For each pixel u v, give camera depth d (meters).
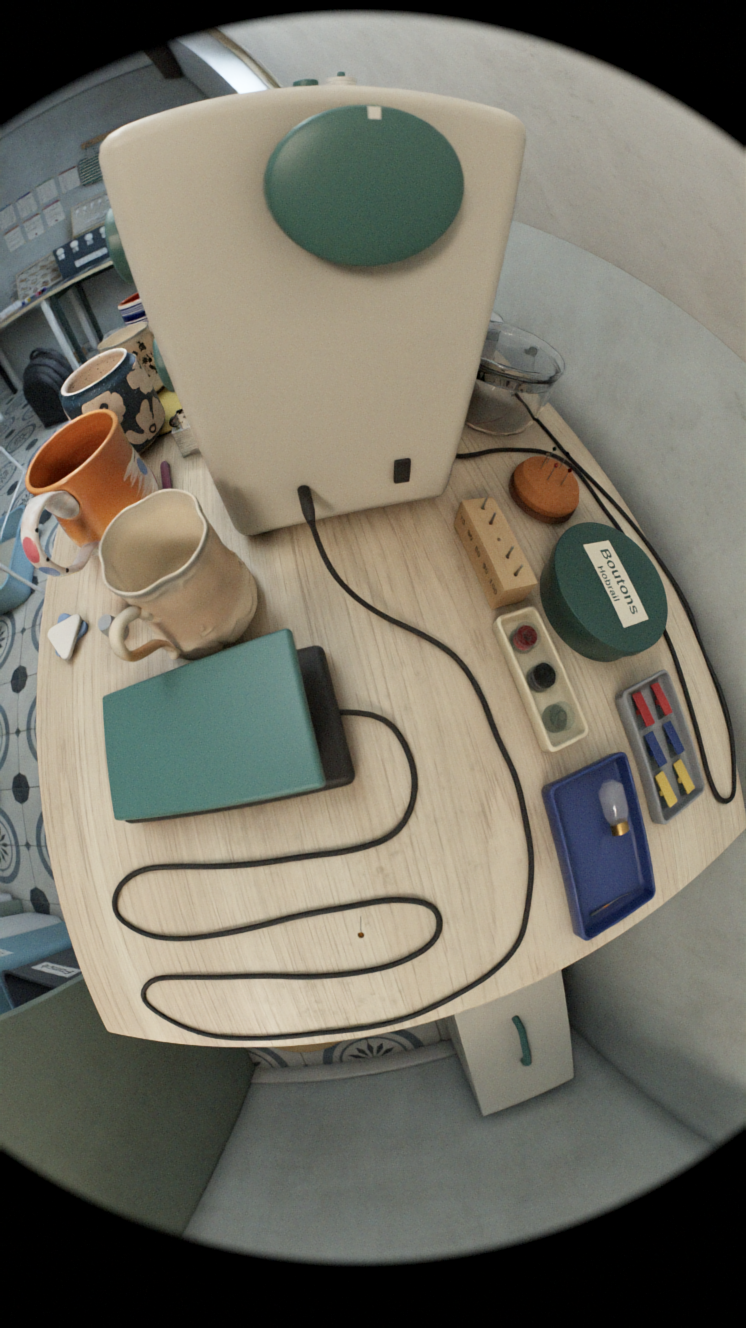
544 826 0.208
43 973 0.329
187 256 0.086
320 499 0.255
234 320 0.122
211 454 0.192
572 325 0.283
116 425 0.203
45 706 0.234
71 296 1.455
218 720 0.185
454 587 0.270
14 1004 0.249
